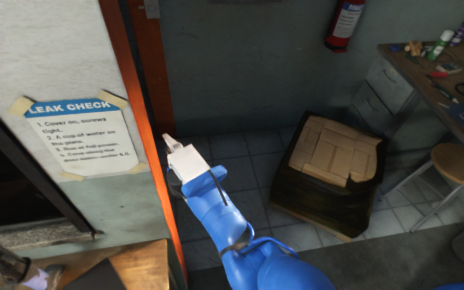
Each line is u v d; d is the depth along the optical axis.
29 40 0.354
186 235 1.847
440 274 1.773
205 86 1.994
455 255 1.857
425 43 1.934
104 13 0.350
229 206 0.506
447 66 1.700
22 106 0.425
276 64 1.958
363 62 2.094
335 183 1.629
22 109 0.429
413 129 1.997
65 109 0.446
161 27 1.601
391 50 1.849
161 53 1.729
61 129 0.477
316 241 1.868
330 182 1.632
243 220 0.500
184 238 1.833
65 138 0.495
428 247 1.883
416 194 2.148
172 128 2.268
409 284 1.725
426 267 1.797
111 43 0.378
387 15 1.815
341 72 2.132
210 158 2.262
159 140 2.354
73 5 0.332
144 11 1.515
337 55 1.996
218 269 1.722
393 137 2.031
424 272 1.776
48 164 0.542
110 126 0.492
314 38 1.849
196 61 1.819
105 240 0.858
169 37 1.657
